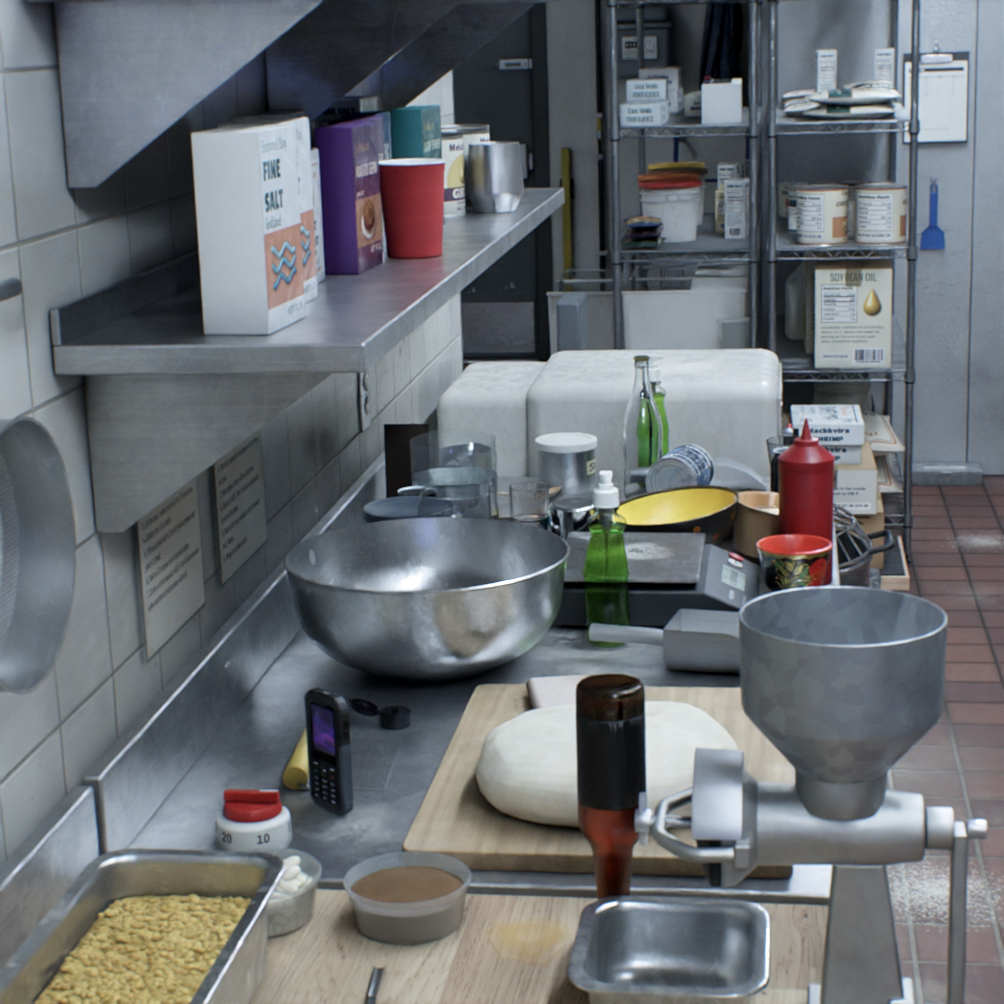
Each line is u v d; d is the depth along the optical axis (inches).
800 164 285.19
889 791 61.83
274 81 103.03
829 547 107.97
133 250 82.38
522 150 393.44
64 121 74.03
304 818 81.46
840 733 58.31
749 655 59.88
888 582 222.17
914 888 155.69
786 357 253.39
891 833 60.86
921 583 238.24
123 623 81.25
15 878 67.45
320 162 90.09
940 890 154.95
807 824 61.15
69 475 75.08
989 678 203.69
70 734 75.26
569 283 311.38
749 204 239.53
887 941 62.23
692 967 66.87
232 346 71.98
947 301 286.83
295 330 74.80
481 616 93.51
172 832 80.46
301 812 82.09
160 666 86.08
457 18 130.83
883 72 255.14
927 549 253.17
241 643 95.42
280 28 72.10
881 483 249.40
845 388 274.23
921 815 61.00
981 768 179.65
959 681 203.23
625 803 67.81
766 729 59.76
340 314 78.61
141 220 83.39
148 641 83.58
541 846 76.00
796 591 63.43
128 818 79.05
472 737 87.85
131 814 79.41
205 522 92.71
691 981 66.52
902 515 245.35
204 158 72.65
